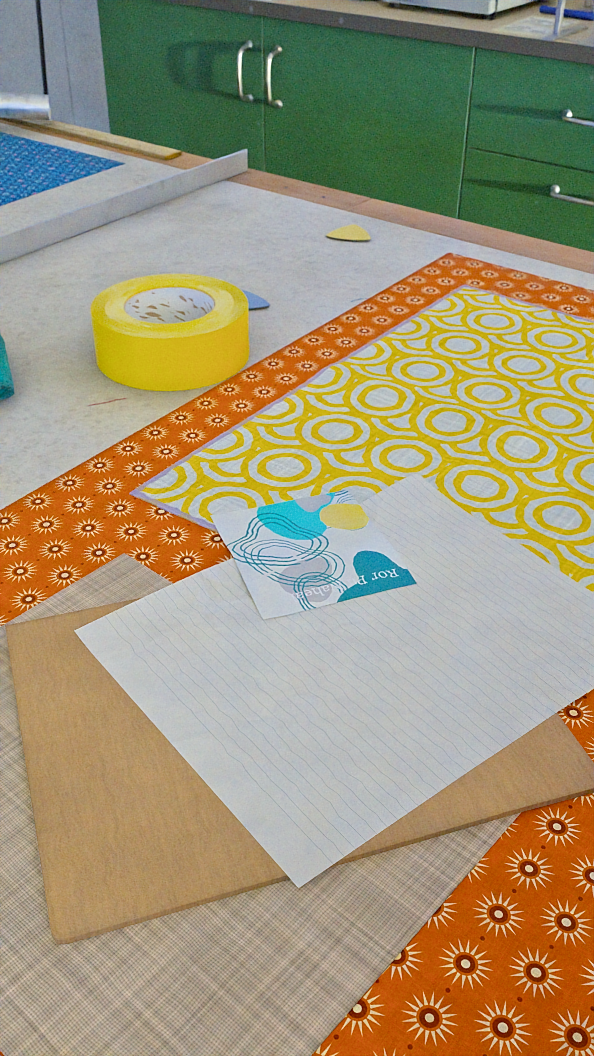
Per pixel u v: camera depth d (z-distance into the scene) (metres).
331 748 0.524
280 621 0.604
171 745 0.525
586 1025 0.412
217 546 0.673
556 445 0.770
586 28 2.144
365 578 0.632
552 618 0.610
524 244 1.126
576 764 0.518
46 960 0.433
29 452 0.769
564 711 0.553
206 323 0.843
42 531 0.685
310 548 0.661
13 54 3.948
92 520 0.696
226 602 0.618
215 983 0.425
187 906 0.452
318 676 0.567
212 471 0.744
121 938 0.441
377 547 0.658
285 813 0.491
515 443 0.774
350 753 0.521
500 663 0.575
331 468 0.748
